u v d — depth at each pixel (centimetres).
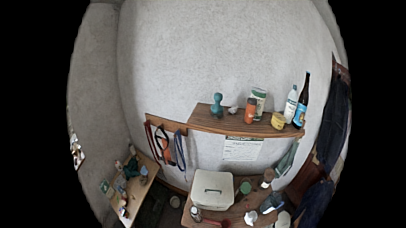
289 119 31.6
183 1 31.9
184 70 44.5
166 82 48.4
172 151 67.8
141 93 54.9
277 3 22.3
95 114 25.9
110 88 47.2
